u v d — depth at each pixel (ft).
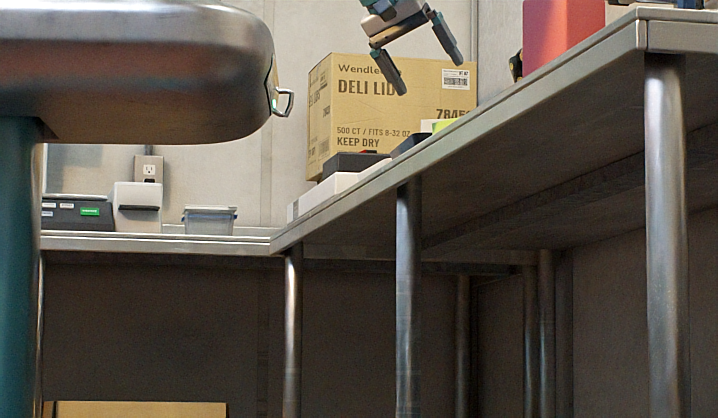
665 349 5.386
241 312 14.780
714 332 10.176
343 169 10.529
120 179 14.701
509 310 14.248
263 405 14.713
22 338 7.056
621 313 11.698
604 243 12.076
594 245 12.277
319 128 14.260
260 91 7.040
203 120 7.213
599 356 12.091
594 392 12.165
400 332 8.834
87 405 12.600
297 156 15.061
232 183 14.906
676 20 5.425
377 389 14.951
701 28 5.435
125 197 13.165
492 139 7.763
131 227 13.146
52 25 6.568
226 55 6.647
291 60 15.159
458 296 14.984
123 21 6.574
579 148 7.995
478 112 7.146
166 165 14.802
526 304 13.050
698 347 10.399
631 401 11.455
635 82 6.413
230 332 14.738
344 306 14.982
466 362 14.904
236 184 14.912
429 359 15.085
